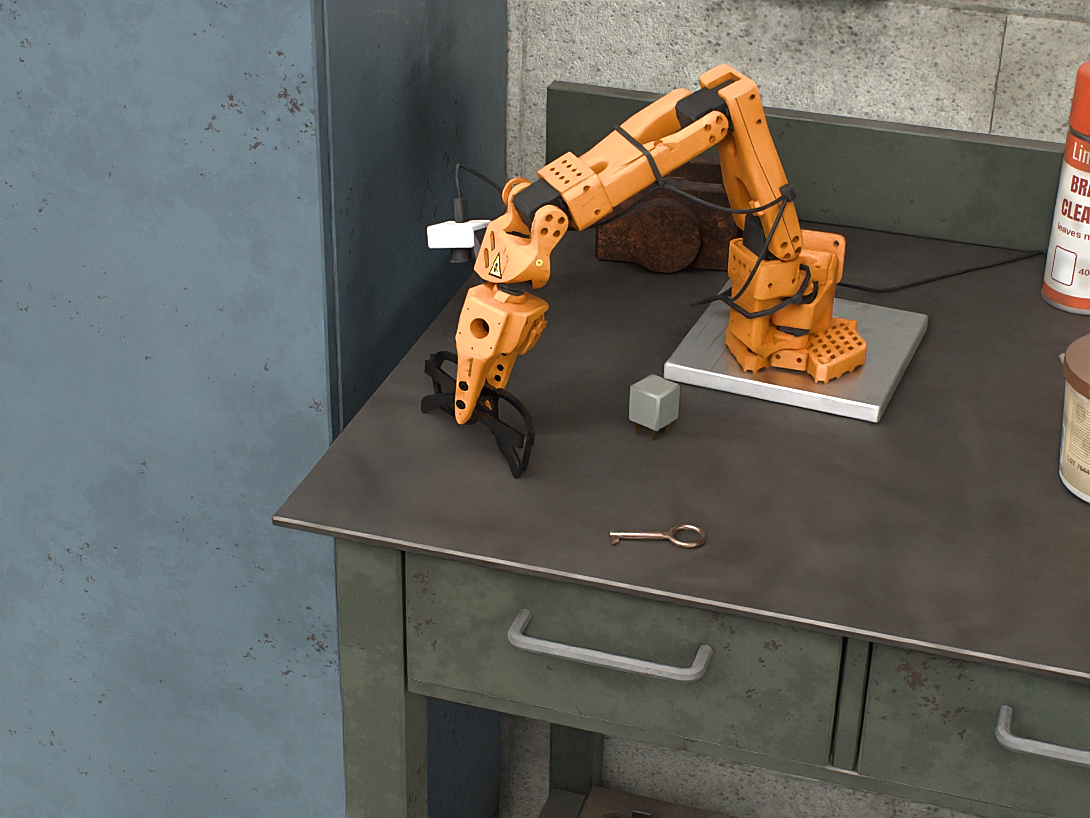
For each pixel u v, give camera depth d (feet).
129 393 5.136
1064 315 5.221
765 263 4.562
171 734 5.704
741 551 4.157
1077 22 5.401
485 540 4.175
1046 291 5.277
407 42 5.049
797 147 5.649
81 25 4.640
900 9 5.524
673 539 4.166
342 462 4.456
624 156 4.300
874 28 5.574
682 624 4.138
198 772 5.745
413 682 4.476
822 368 4.718
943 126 5.649
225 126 4.649
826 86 5.701
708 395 4.779
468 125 5.658
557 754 6.824
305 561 5.225
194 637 5.487
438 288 5.638
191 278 4.894
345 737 4.604
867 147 5.583
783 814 7.065
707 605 3.992
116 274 4.962
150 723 5.709
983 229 5.592
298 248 4.751
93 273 4.983
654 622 4.158
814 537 4.212
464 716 6.698
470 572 4.249
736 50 5.734
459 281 5.822
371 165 4.942
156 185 4.792
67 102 4.757
